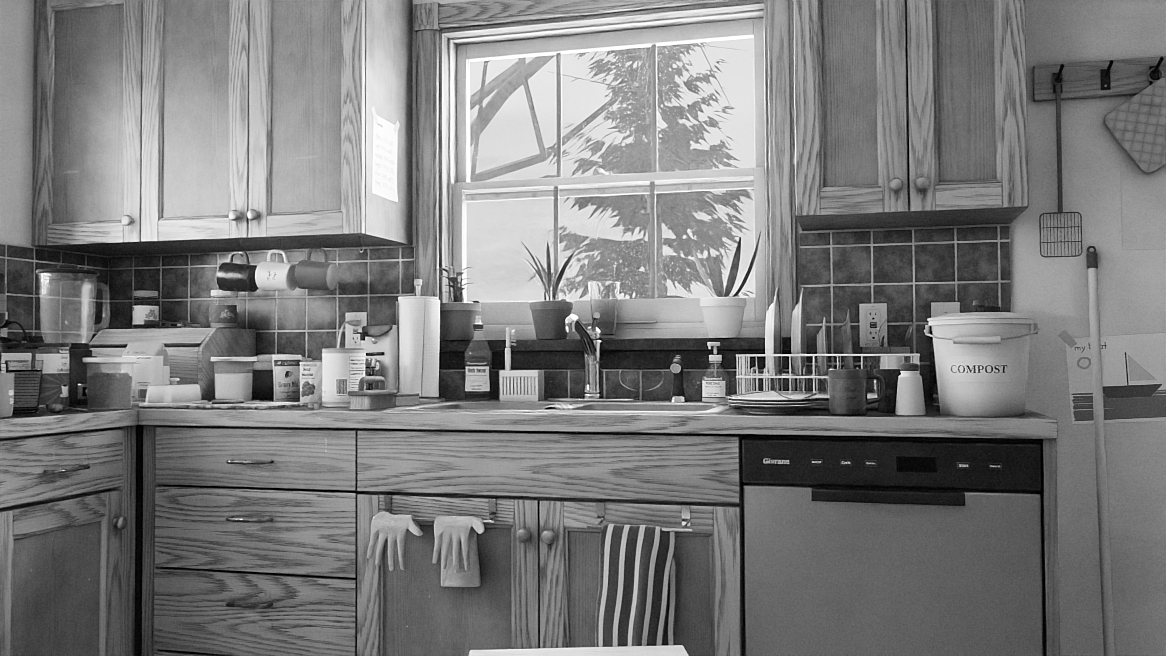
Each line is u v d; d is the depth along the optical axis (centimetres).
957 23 237.3
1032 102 261.5
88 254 324.7
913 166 238.1
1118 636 253.0
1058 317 258.5
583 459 228.1
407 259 305.2
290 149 282.2
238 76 286.0
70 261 317.1
